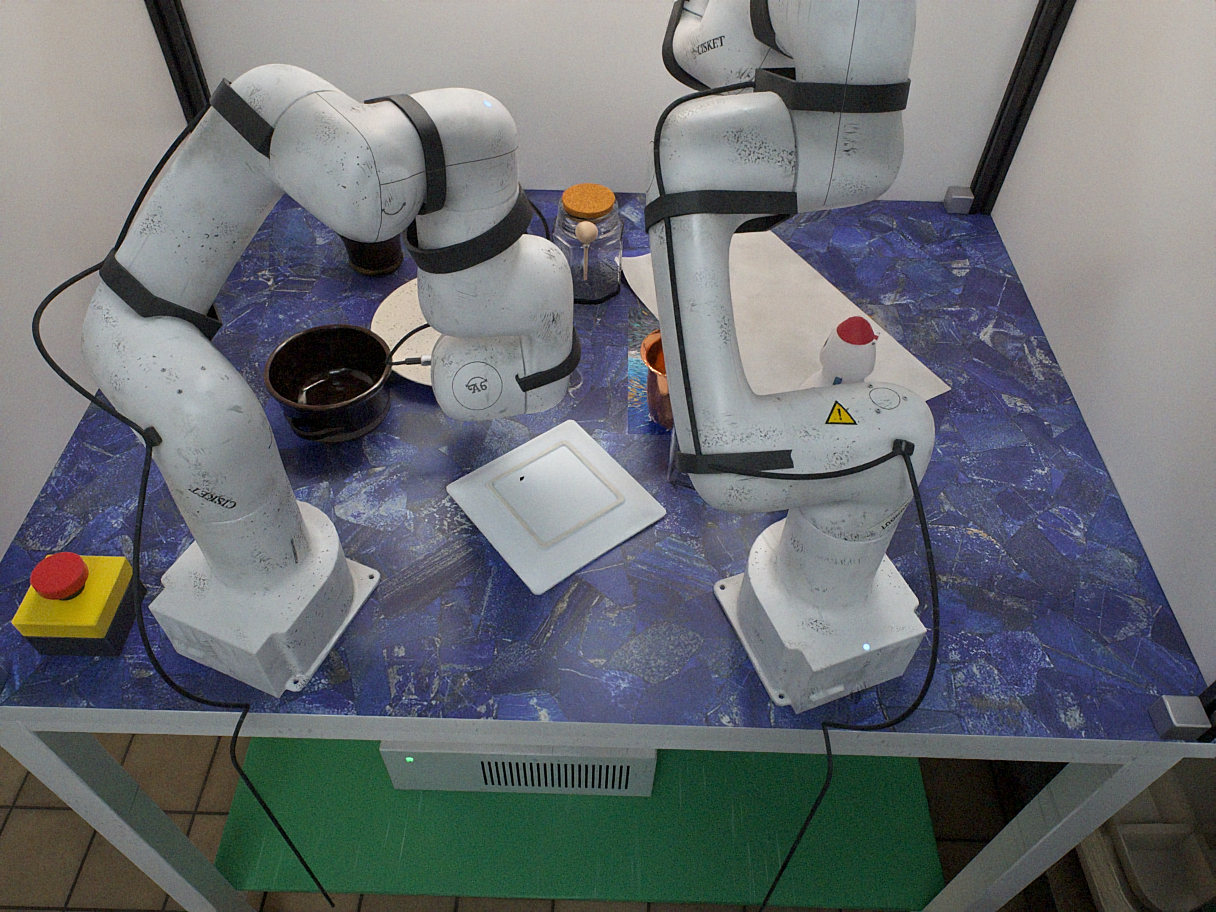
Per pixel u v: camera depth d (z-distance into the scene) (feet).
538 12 3.567
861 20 1.781
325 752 4.648
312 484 2.971
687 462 1.953
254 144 1.968
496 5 3.550
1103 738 2.447
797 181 1.917
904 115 3.852
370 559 2.779
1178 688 2.551
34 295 2.865
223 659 2.410
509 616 2.656
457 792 4.525
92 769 2.975
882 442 1.940
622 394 3.282
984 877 3.562
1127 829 3.976
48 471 2.964
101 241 3.231
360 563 2.769
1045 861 3.277
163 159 2.130
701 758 4.669
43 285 2.908
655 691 2.508
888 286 3.737
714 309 1.866
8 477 2.767
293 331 3.471
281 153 1.945
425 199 2.040
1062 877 4.286
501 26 3.610
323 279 3.686
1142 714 2.496
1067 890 4.248
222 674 2.514
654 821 4.452
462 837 4.382
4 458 2.746
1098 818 2.955
